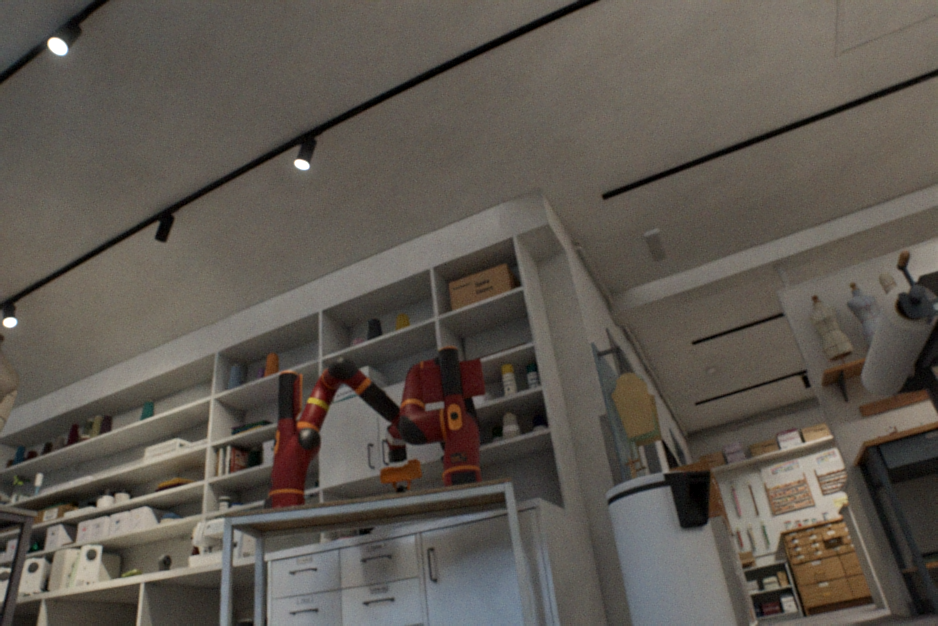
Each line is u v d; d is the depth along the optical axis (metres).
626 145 3.335
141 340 4.497
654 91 3.015
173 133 2.881
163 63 2.540
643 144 3.340
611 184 3.606
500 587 2.273
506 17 2.572
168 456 4.012
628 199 3.744
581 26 2.647
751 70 2.944
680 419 7.607
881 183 3.857
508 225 3.546
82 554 3.577
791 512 7.208
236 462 3.804
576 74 2.880
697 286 4.426
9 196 3.066
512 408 3.182
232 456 3.802
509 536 2.347
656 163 3.486
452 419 2.335
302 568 2.694
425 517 2.324
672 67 2.891
